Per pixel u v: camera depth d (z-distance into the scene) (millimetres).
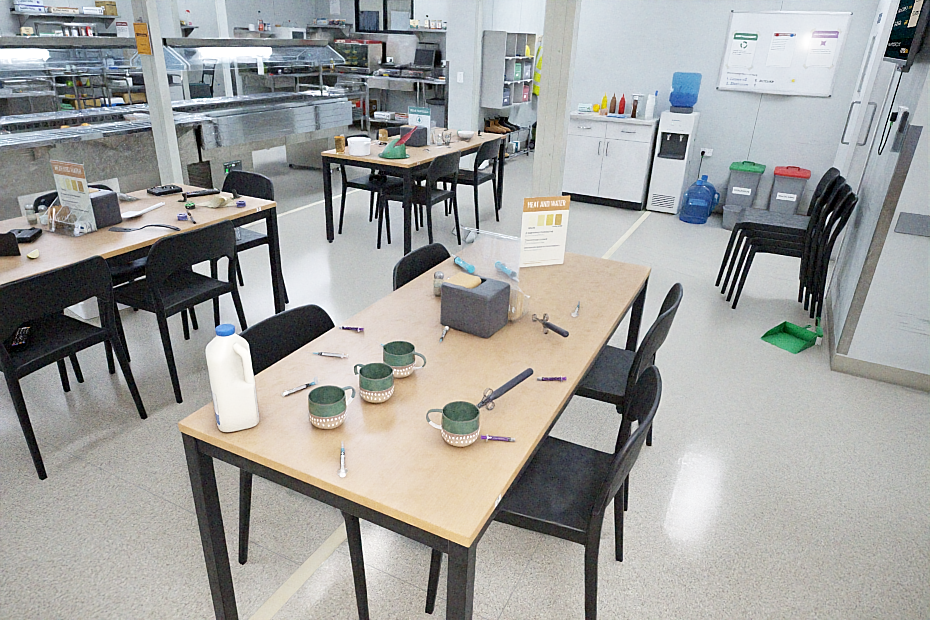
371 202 5647
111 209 2927
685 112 6019
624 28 6293
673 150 6228
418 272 2618
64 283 2300
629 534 2248
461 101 7375
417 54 10332
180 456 2559
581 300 2319
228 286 3081
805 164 5997
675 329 3849
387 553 2126
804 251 3858
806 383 3294
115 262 2666
